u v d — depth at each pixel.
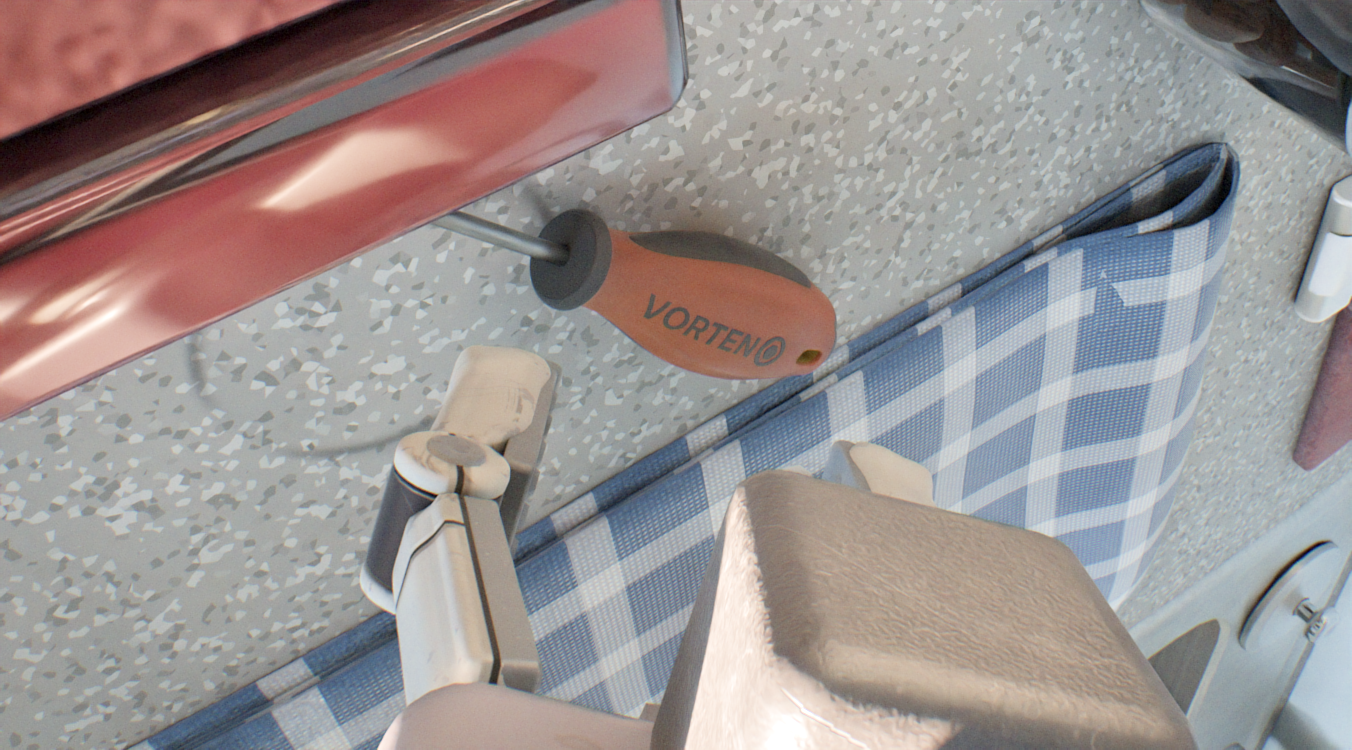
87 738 0.250
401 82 0.071
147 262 0.067
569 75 0.077
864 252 0.317
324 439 0.249
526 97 0.076
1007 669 0.066
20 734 0.240
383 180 0.073
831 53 0.278
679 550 0.318
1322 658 0.753
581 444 0.292
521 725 0.084
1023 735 0.063
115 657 0.245
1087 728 0.064
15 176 0.064
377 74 0.071
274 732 0.269
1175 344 0.384
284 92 0.069
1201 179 0.383
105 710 0.249
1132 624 0.550
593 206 0.261
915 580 0.074
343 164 0.071
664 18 0.079
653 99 0.082
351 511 0.262
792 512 0.078
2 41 0.063
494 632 0.111
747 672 0.066
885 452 0.182
